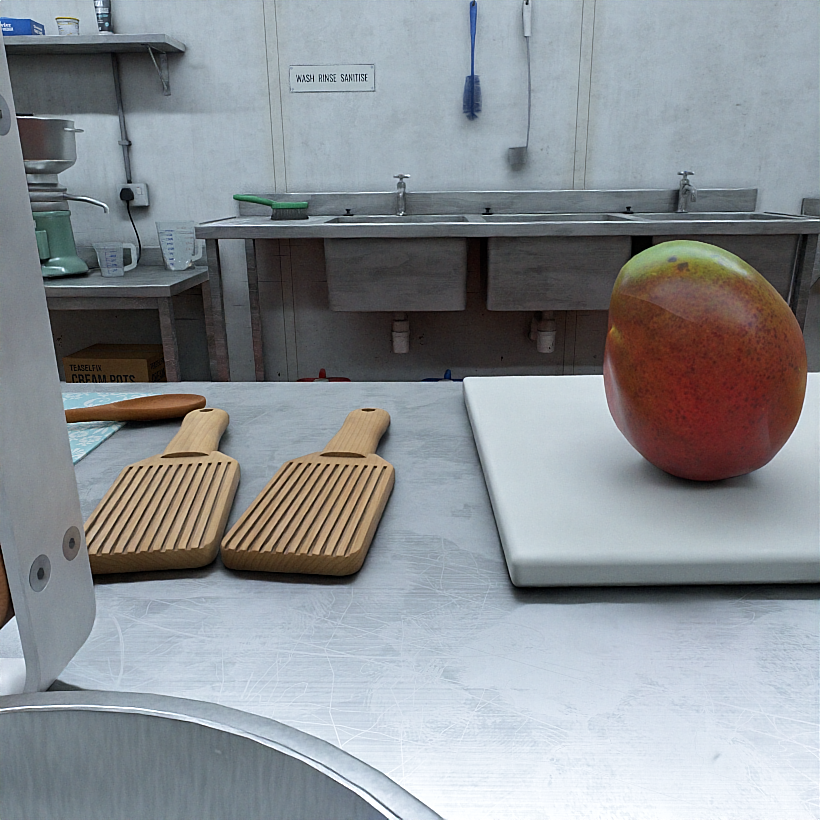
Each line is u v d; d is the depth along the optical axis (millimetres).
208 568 358
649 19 2755
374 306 2539
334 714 260
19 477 222
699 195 2911
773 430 370
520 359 3176
